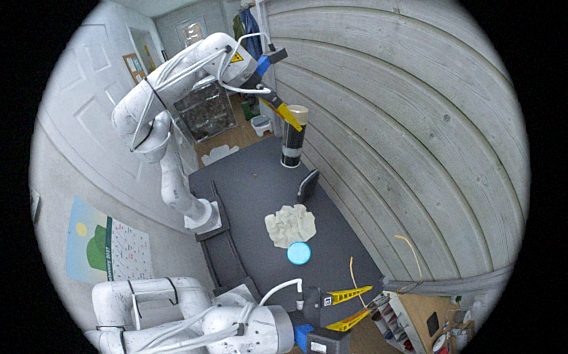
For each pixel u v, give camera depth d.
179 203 0.382
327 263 0.479
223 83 0.216
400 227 0.286
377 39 0.140
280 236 0.542
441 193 0.157
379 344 0.524
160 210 0.690
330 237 0.534
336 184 0.531
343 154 0.415
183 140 1.514
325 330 0.093
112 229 0.287
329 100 0.354
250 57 0.202
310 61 0.325
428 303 0.250
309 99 0.435
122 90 0.487
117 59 0.345
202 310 0.194
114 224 0.308
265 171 0.736
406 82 0.147
